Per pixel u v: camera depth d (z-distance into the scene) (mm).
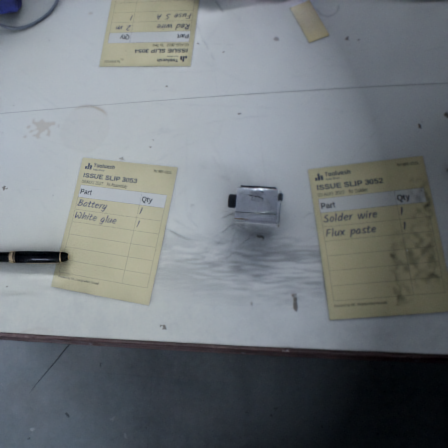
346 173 560
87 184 657
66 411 1494
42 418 1511
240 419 1342
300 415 1298
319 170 570
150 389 1435
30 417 1523
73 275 632
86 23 723
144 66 676
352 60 590
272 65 620
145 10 697
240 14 651
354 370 1283
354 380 1277
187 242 599
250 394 1350
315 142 580
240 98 623
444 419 1189
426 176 532
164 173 628
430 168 533
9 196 690
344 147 568
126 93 674
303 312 540
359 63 586
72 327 617
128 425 1429
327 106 586
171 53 667
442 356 486
